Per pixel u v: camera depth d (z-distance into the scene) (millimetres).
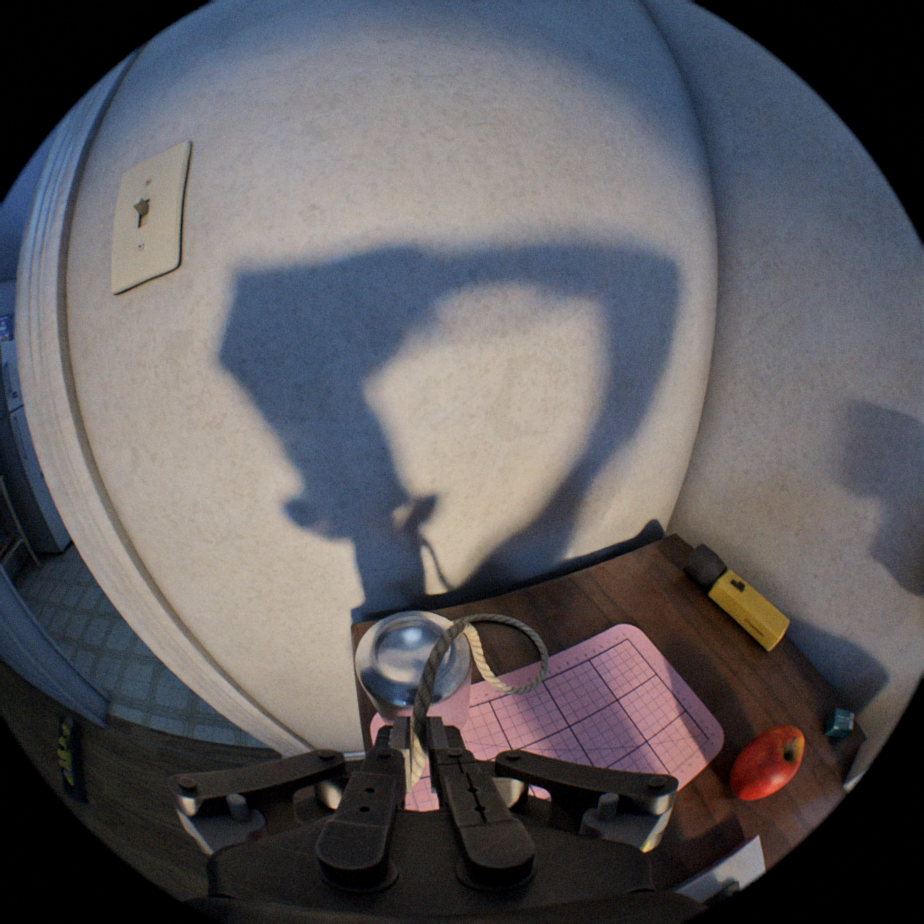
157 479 204
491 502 308
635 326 268
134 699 547
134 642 782
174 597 255
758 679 162
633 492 368
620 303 254
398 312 214
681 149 180
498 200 191
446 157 166
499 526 325
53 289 81
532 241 212
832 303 123
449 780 54
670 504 412
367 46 89
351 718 456
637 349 280
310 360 211
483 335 237
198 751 498
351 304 202
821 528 176
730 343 281
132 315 145
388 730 100
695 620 255
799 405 201
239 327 184
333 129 134
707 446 348
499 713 202
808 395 187
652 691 195
